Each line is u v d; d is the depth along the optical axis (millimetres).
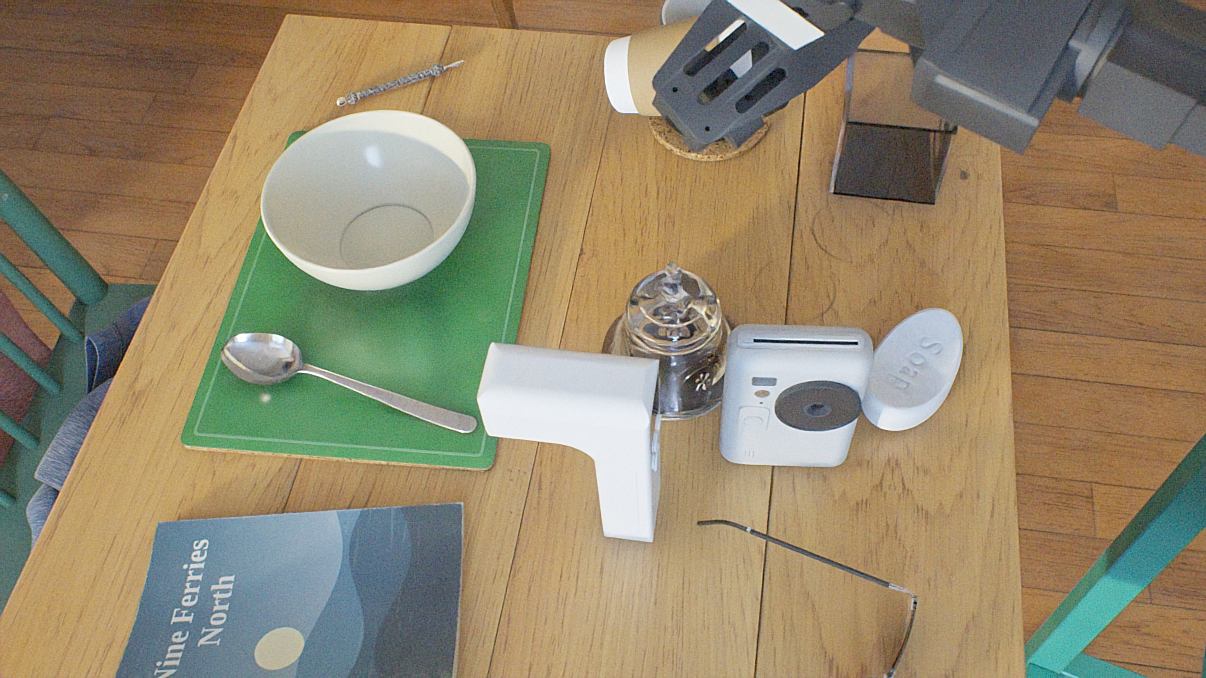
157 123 1957
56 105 1994
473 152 860
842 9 429
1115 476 1498
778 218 817
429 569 663
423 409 728
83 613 670
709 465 707
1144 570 927
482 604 662
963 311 764
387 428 725
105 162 1910
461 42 940
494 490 704
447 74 919
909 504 686
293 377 739
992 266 784
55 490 934
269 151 878
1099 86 392
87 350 1026
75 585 680
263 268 805
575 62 920
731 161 851
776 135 864
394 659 619
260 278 800
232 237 830
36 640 662
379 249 800
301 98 910
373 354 758
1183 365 1590
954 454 703
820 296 776
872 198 823
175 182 1876
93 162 1911
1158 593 1406
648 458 581
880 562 666
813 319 766
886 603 651
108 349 1038
